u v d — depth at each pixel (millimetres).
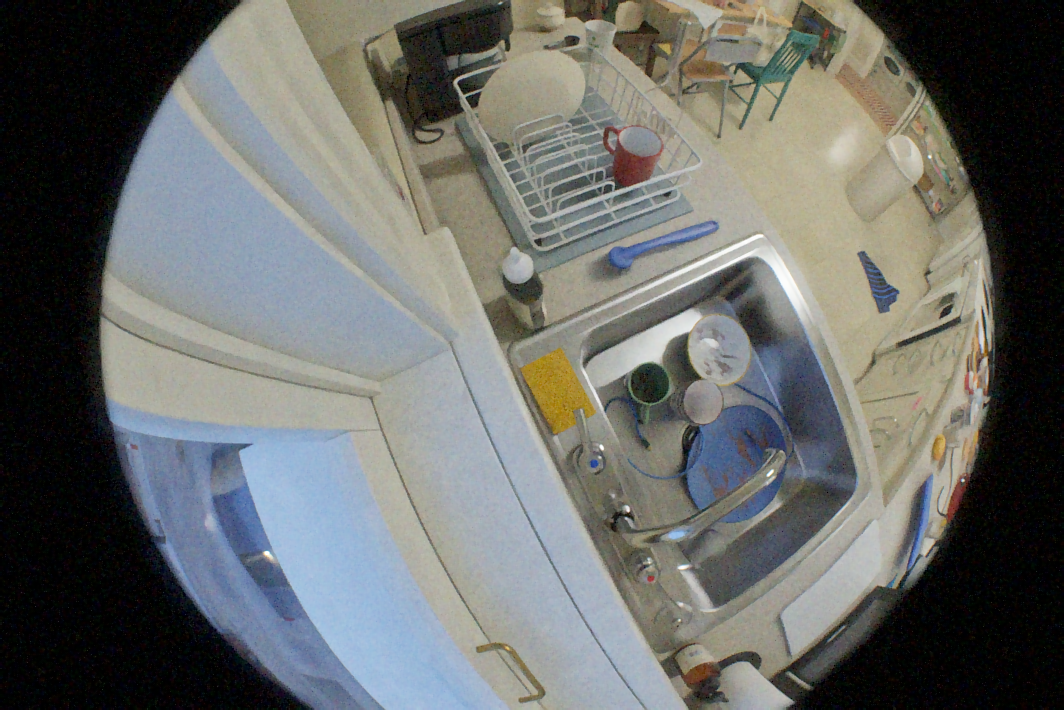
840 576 412
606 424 525
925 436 530
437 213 626
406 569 234
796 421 653
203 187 68
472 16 465
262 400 170
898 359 1052
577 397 512
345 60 301
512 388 336
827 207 1690
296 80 99
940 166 1236
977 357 442
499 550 295
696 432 688
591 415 506
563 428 501
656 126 681
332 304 176
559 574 290
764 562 486
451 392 335
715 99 1907
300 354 205
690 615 428
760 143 1806
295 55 101
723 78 1366
